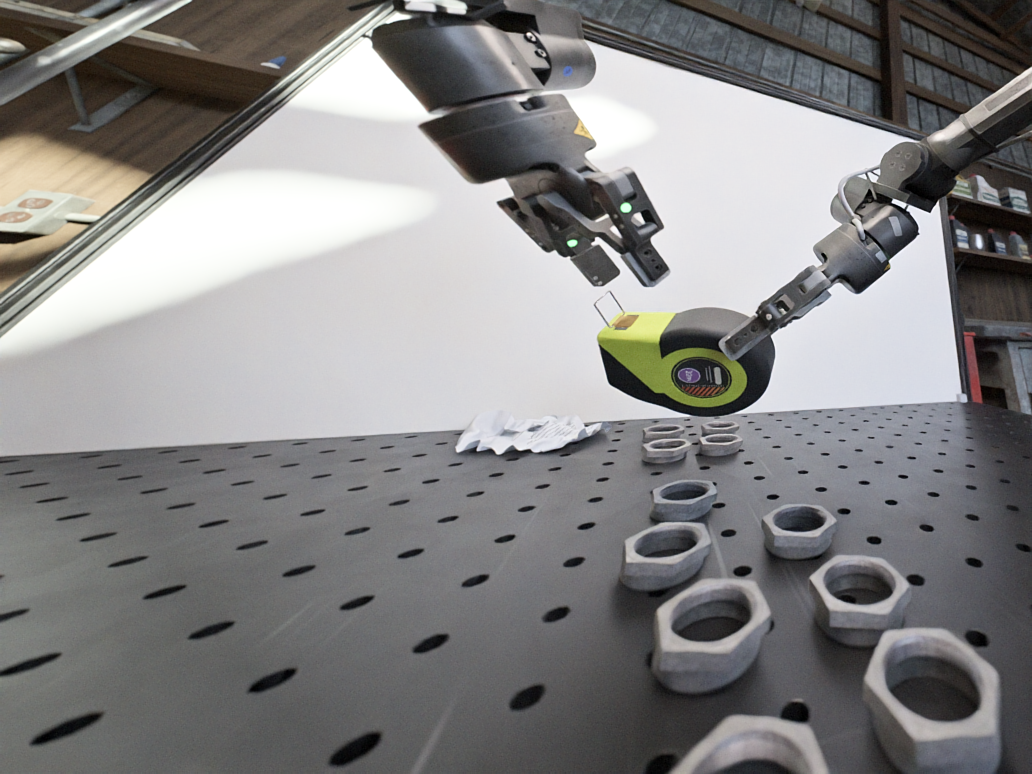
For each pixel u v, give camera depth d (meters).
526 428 0.461
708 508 0.295
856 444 0.493
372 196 0.574
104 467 0.347
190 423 0.415
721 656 0.152
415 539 0.246
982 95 3.631
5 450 0.364
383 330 0.513
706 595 0.189
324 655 0.159
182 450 0.393
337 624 0.175
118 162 0.872
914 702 0.146
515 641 0.169
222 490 0.306
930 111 3.016
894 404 0.793
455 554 0.231
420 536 0.249
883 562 0.216
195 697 0.140
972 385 1.098
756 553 0.242
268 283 0.487
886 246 0.346
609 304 0.647
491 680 0.150
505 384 0.542
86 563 0.212
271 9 1.144
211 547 0.230
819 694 0.148
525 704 0.146
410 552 0.234
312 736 0.128
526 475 0.356
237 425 0.427
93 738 0.125
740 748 0.120
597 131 0.783
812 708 0.143
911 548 0.253
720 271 0.760
